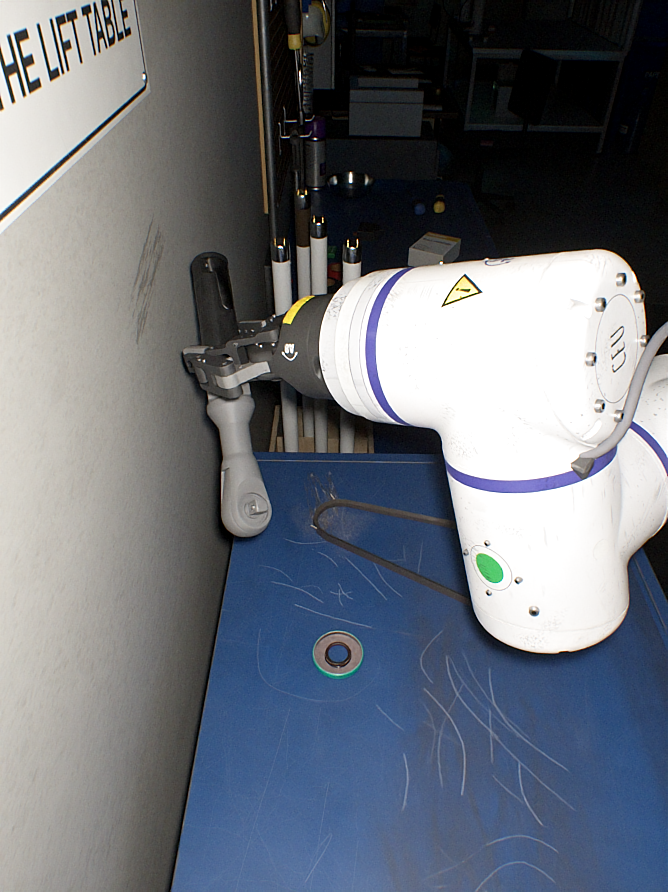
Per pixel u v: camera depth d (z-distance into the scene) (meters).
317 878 0.468
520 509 0.356
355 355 0.386
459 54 8.806
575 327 0.298
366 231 1.723
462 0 5.923
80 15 0.373
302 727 0.554
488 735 0.552
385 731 0.553
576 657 0.611
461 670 0.598
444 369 0.345
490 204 4.304
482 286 0.335
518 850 0.484
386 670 0.597
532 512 0.355
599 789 0.519
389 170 3.357
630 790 0.519
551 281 0.310
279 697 0.575
